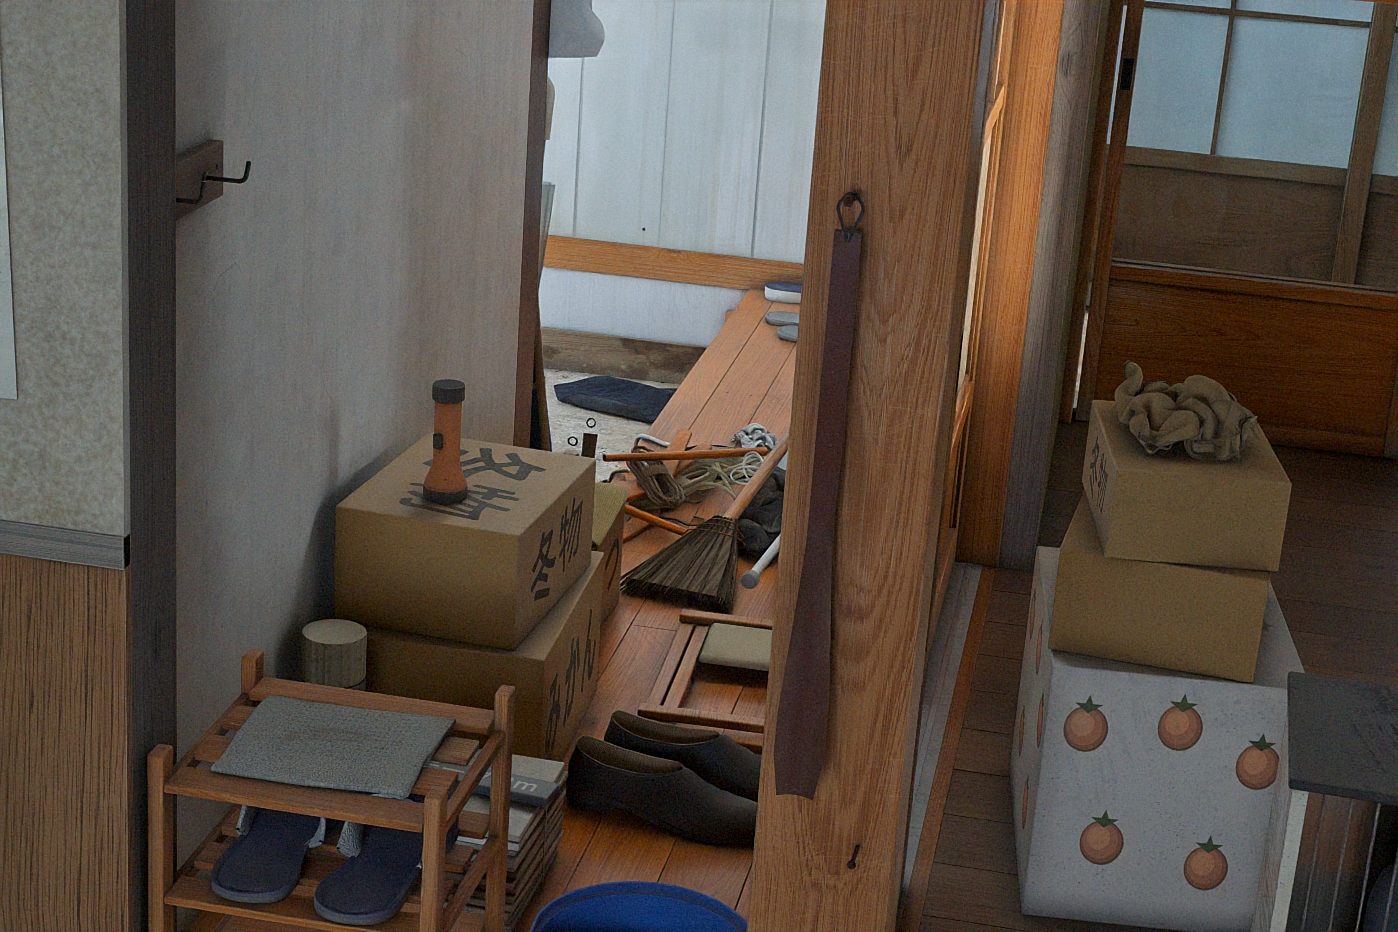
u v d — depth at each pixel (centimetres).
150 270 214.9
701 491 434.8
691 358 582.0
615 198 574.8
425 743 237.2
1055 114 375.1
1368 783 225.8
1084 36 370.6
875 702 206.9
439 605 307.0
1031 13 370.8
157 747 228.4
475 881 241.2
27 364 213.2
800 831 212.1
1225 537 274.4
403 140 323.8
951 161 191.2
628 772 310.4
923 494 200.3
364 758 233.8
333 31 290.1
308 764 232.3
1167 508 273.7
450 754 237.9
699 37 558.9
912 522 201.2
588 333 585.3
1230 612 275.2
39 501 217.2
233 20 257.8
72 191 207.2
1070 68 372.5
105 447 214.2
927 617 214.7
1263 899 246.5
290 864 236.5
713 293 577.0
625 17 560.8
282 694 248.5
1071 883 287.1
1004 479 394.7
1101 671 278.2
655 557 390.6
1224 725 278.9
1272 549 274.6
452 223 352.9
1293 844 228.1
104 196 206.8
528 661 304.8
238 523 279.2
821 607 202.5
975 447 394.0
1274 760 279.7
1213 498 273.0
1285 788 236.8
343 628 302.0
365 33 302.2
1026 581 394.7
